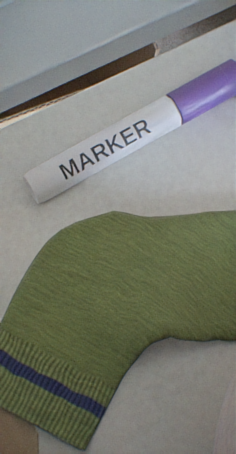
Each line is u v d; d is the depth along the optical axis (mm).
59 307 550
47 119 595
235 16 1467
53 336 544
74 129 592
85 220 568
